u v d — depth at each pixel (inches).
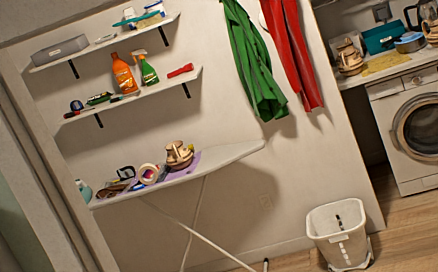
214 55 145.30
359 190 153.35
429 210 156.77
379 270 141.90
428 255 140.52
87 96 153.17
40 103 155.44
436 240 144.50
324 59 142.44
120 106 153.05
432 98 153.55
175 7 142.32
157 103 151.53
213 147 151.51
